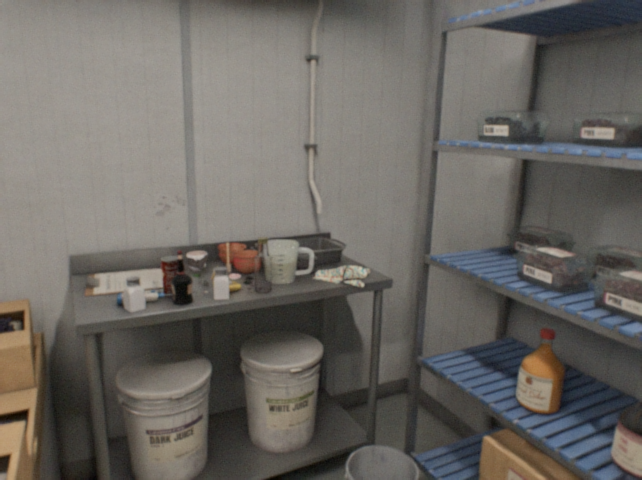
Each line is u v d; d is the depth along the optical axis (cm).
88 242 178.9
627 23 142.8
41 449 132.7
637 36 145.0
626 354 156.5
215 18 181.6
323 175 216.0
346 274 173.2
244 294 160.4
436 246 234.2
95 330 136.5
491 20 135.2
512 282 141.8
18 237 168.5
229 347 214.0
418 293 174.4
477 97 202.7
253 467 179.8
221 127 191.4
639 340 106.8
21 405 129.0
